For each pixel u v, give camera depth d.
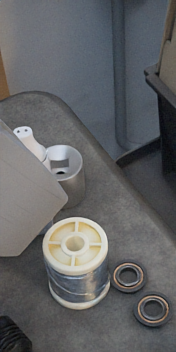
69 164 0.739
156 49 1.361
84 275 0.645
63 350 0.662
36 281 0.706
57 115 0.833
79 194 0.750
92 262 0.638
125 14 1.258
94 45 1.269
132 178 1.091
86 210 0.753
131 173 1.096
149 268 0.709
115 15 1.206
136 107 1.446
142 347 0.660
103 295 0.687
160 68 0.932
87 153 0.798
